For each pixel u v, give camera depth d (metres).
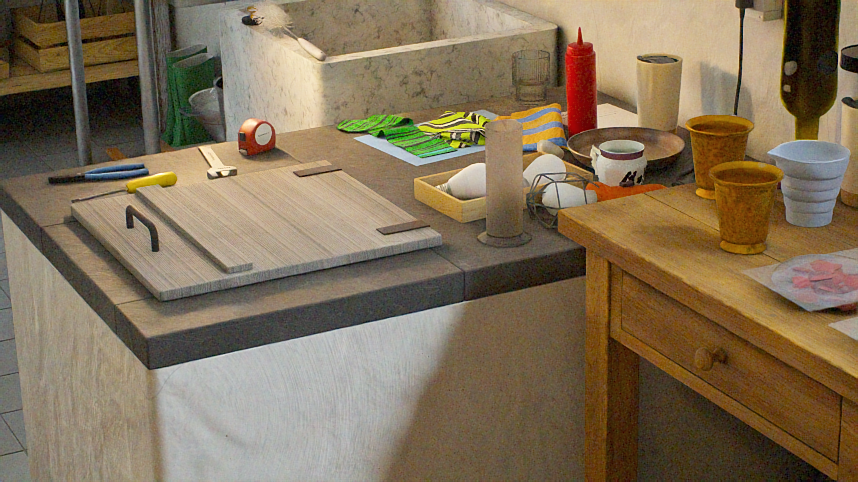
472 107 3.555
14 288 3.222
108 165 3.264
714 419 3.065
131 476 2.734
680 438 3.043
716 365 2.426
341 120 3.559
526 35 3.694
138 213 2.835
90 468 2.956
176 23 5.929
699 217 2.617
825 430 2.236
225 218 2.927
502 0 3.948
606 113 3.489
